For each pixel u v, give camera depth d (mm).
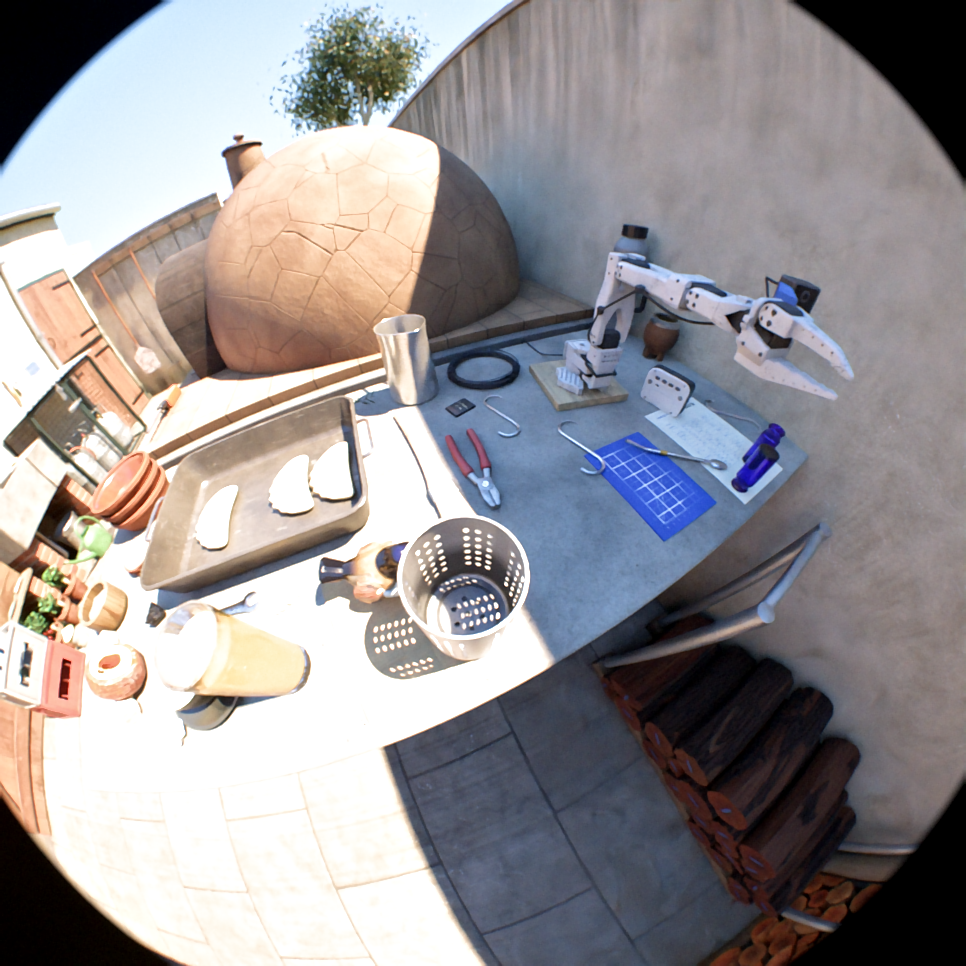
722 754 434
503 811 655
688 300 243
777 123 185
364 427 529
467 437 490
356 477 444
